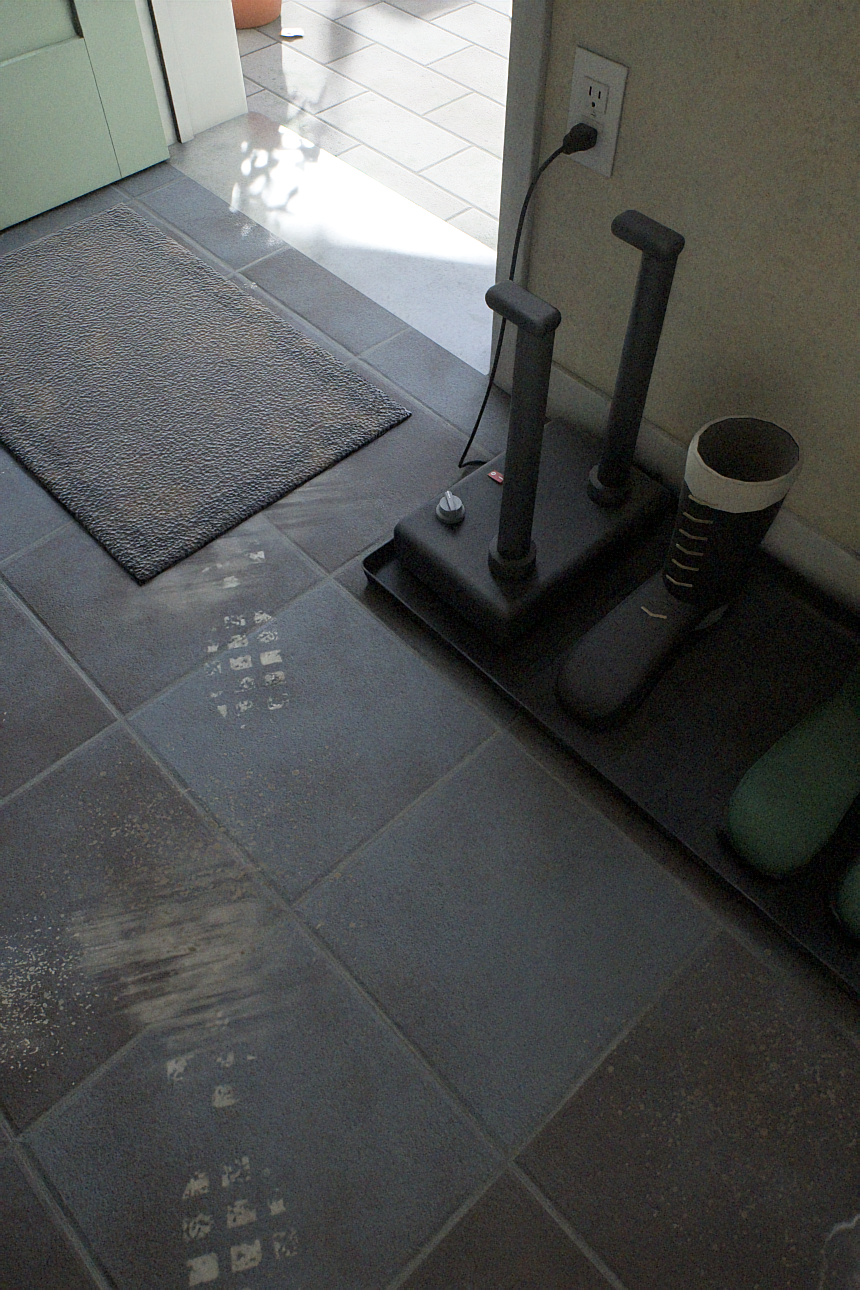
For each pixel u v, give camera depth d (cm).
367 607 117.2
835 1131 83.7
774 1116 84.4
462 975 91.5
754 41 85.9
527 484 98.2
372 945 93.2
